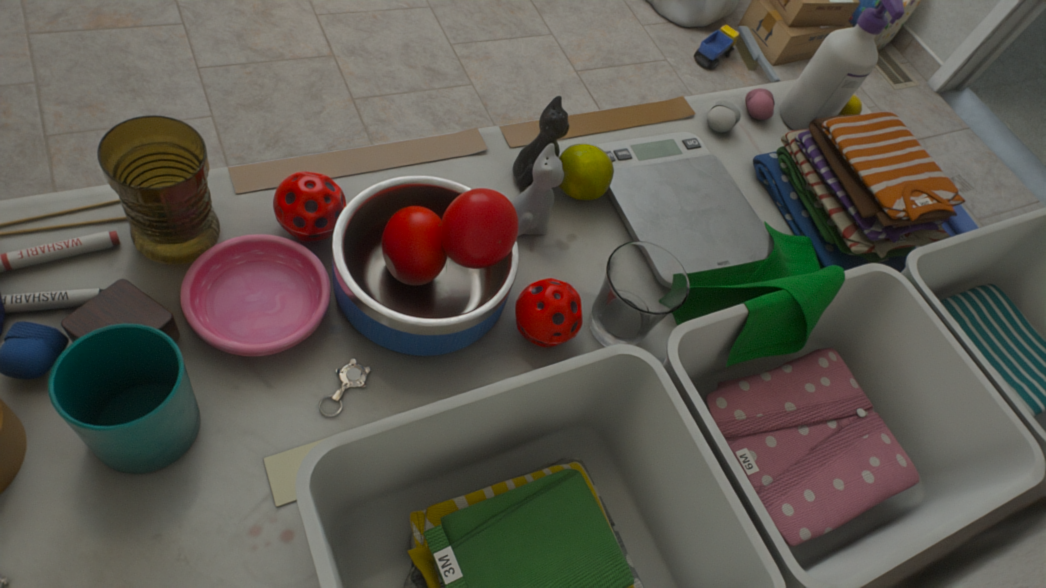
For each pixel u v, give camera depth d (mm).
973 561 600
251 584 526
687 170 860
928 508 648
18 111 1573
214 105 1715
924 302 680
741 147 941
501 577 500
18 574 496
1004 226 775
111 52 1729
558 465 574
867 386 743
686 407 552
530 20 2200
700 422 567
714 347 656
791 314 666
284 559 540
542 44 2149
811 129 852
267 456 578
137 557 518
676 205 822
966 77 2517
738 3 2546
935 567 664
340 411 613
